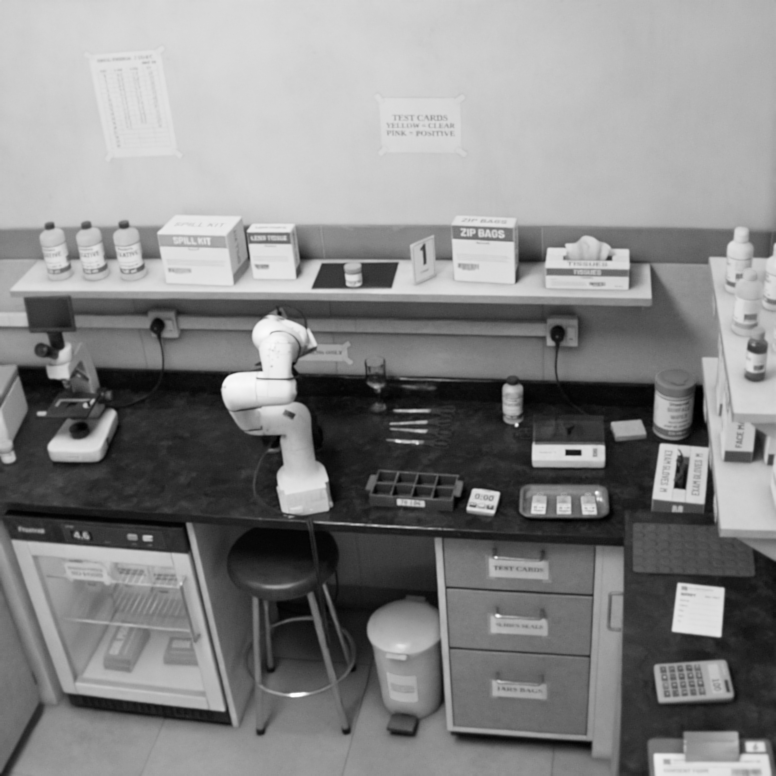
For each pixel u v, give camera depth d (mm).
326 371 3290
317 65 2807
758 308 2199
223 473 3018
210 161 3003
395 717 3297
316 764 3208
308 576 3011
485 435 3078
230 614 3254
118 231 3023
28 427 3293
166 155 3016
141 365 3400
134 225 3151
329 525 2805
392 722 3279
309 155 2943
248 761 3234
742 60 2602
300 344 2675
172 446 3149
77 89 2955
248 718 3380
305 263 3078
